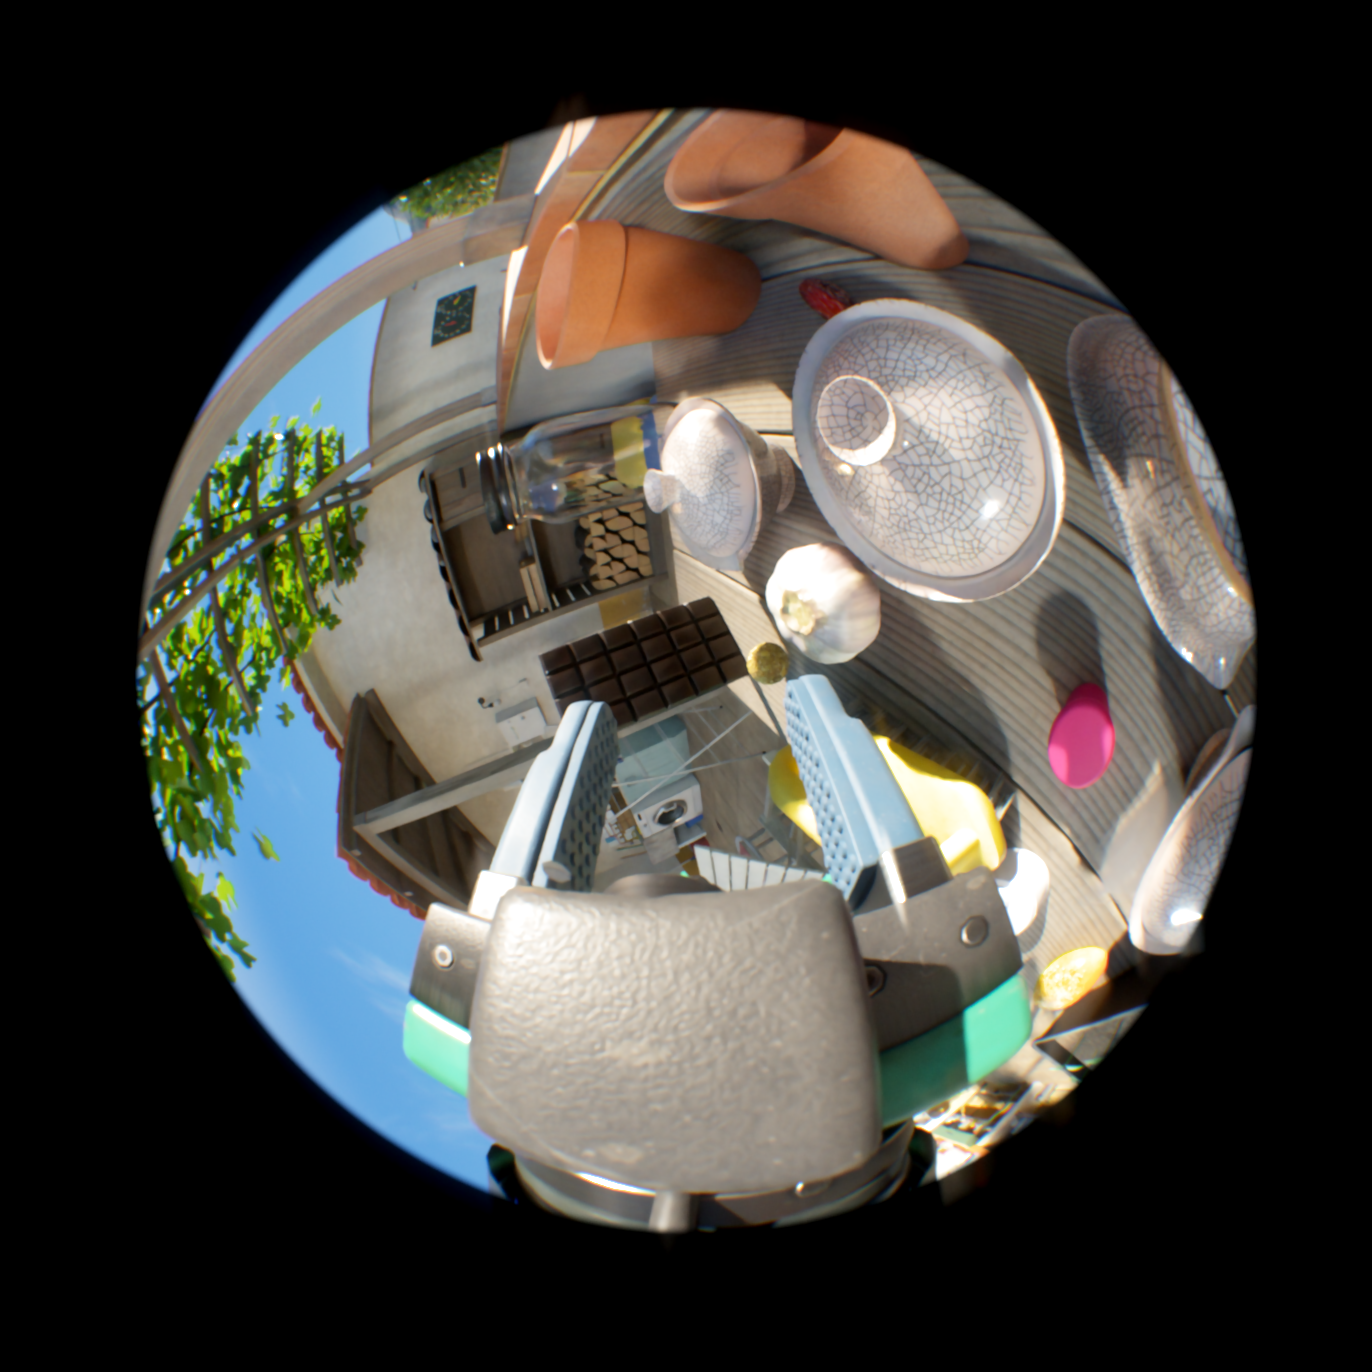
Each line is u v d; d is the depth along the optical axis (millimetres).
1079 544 63
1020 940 98
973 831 121
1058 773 79
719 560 230
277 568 516
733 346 178
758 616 305
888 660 195
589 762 77
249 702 289
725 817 3789
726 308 133
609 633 324
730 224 73
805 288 86
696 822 4688
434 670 2530
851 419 77
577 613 3035
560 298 135
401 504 1732
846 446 81
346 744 1593
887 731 213
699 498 185
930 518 81
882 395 59
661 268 86
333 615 1128
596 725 86
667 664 329
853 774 59
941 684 163
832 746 68
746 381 190
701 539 211
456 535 2132
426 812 1389
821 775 66
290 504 456
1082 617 72
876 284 65
